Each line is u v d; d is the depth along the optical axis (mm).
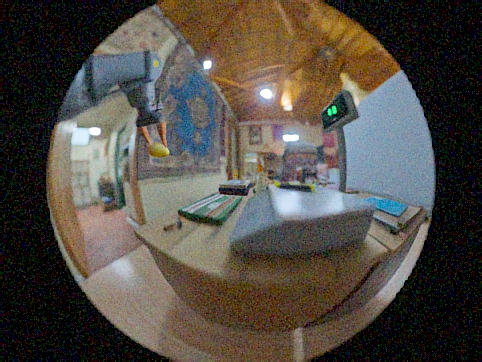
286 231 138
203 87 1984
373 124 390
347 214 104
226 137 4165
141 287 284
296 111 4724
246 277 114
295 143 1957
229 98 3815
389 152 267
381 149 362
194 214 306
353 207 106
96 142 1128
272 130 5798
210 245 193
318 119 4701
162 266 190
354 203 119
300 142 1963
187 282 168
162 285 413
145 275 426
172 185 1527
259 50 1571
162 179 1282
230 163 4304
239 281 107
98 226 586
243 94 3758
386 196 316
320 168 2555
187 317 212
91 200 1002
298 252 136
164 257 143
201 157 2349
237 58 1829
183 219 305
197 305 199
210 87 2324
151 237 175
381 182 390
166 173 1357
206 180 2694
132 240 799
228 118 3950
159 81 822
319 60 1531
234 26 693
